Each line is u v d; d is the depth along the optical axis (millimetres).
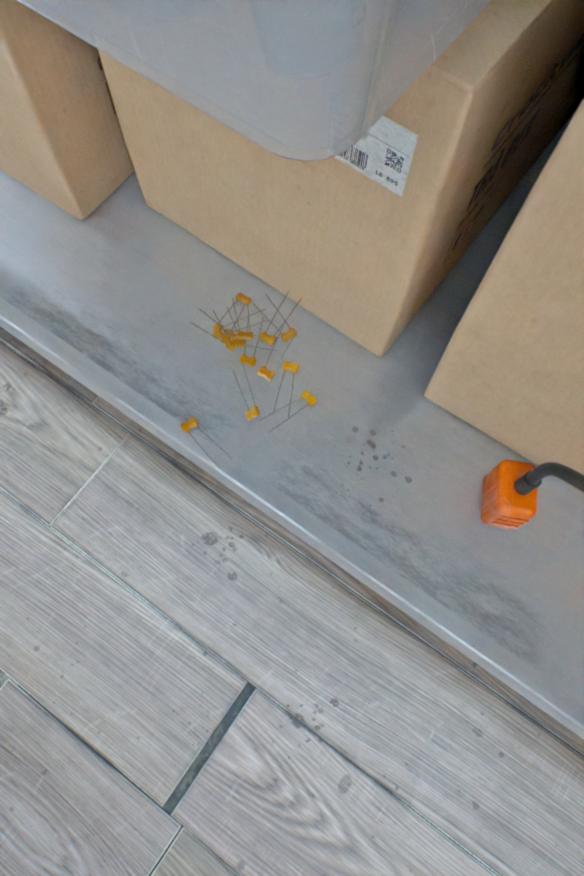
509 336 386
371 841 550
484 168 399
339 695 592
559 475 381
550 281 329
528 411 442
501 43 291
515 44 296
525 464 450
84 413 691
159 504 655
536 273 331
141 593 622
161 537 643
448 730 584
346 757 577
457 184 361
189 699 588
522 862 547
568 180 276
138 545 639
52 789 558
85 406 694
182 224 568
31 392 698
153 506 654
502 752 578
